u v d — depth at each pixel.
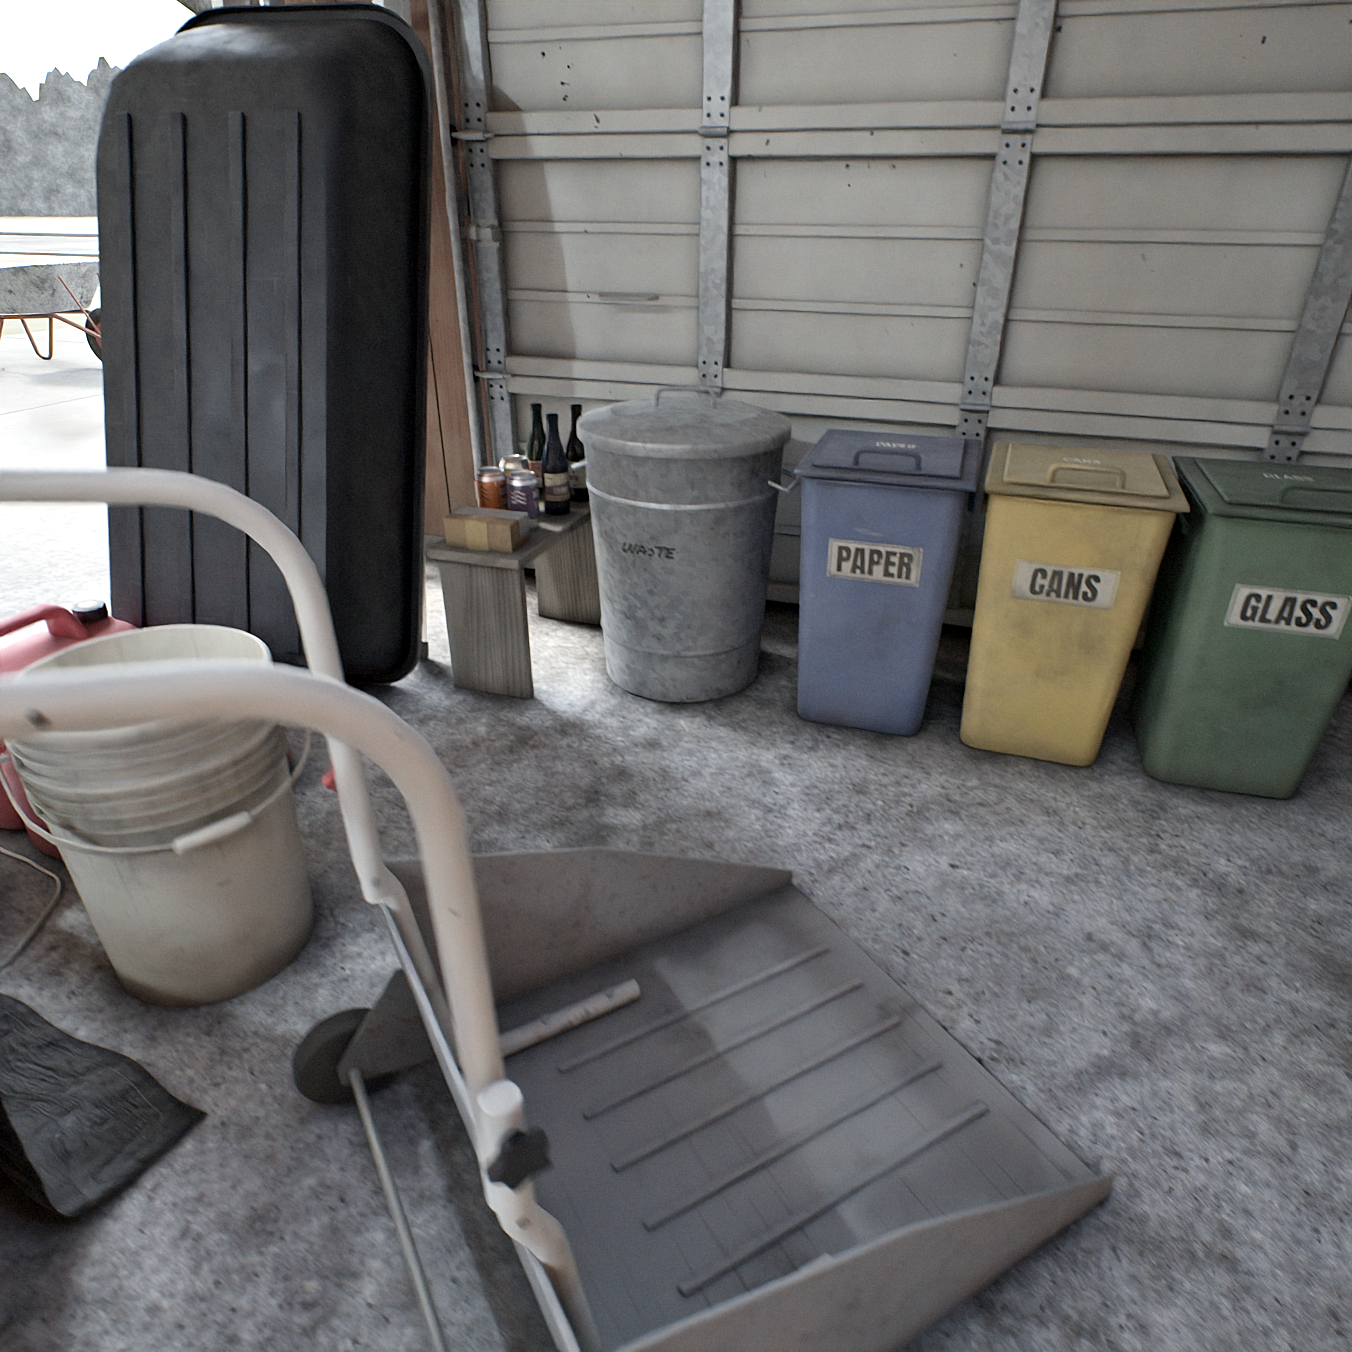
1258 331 1.833
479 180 2.169
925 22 1.782
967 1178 1.001
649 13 1.930
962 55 1.790
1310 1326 0.878
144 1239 0.944
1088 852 1.521
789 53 1.881
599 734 1.848
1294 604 1.487
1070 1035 1.185
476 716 1.909
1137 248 1.837
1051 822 1.595
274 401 1.695
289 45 1.670
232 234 1.653
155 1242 0.941
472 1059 0.555
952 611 2.263
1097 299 1.898
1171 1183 1.006
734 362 2.196
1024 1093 1.107
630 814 1.607
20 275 5.349
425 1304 0.827
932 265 1.968
